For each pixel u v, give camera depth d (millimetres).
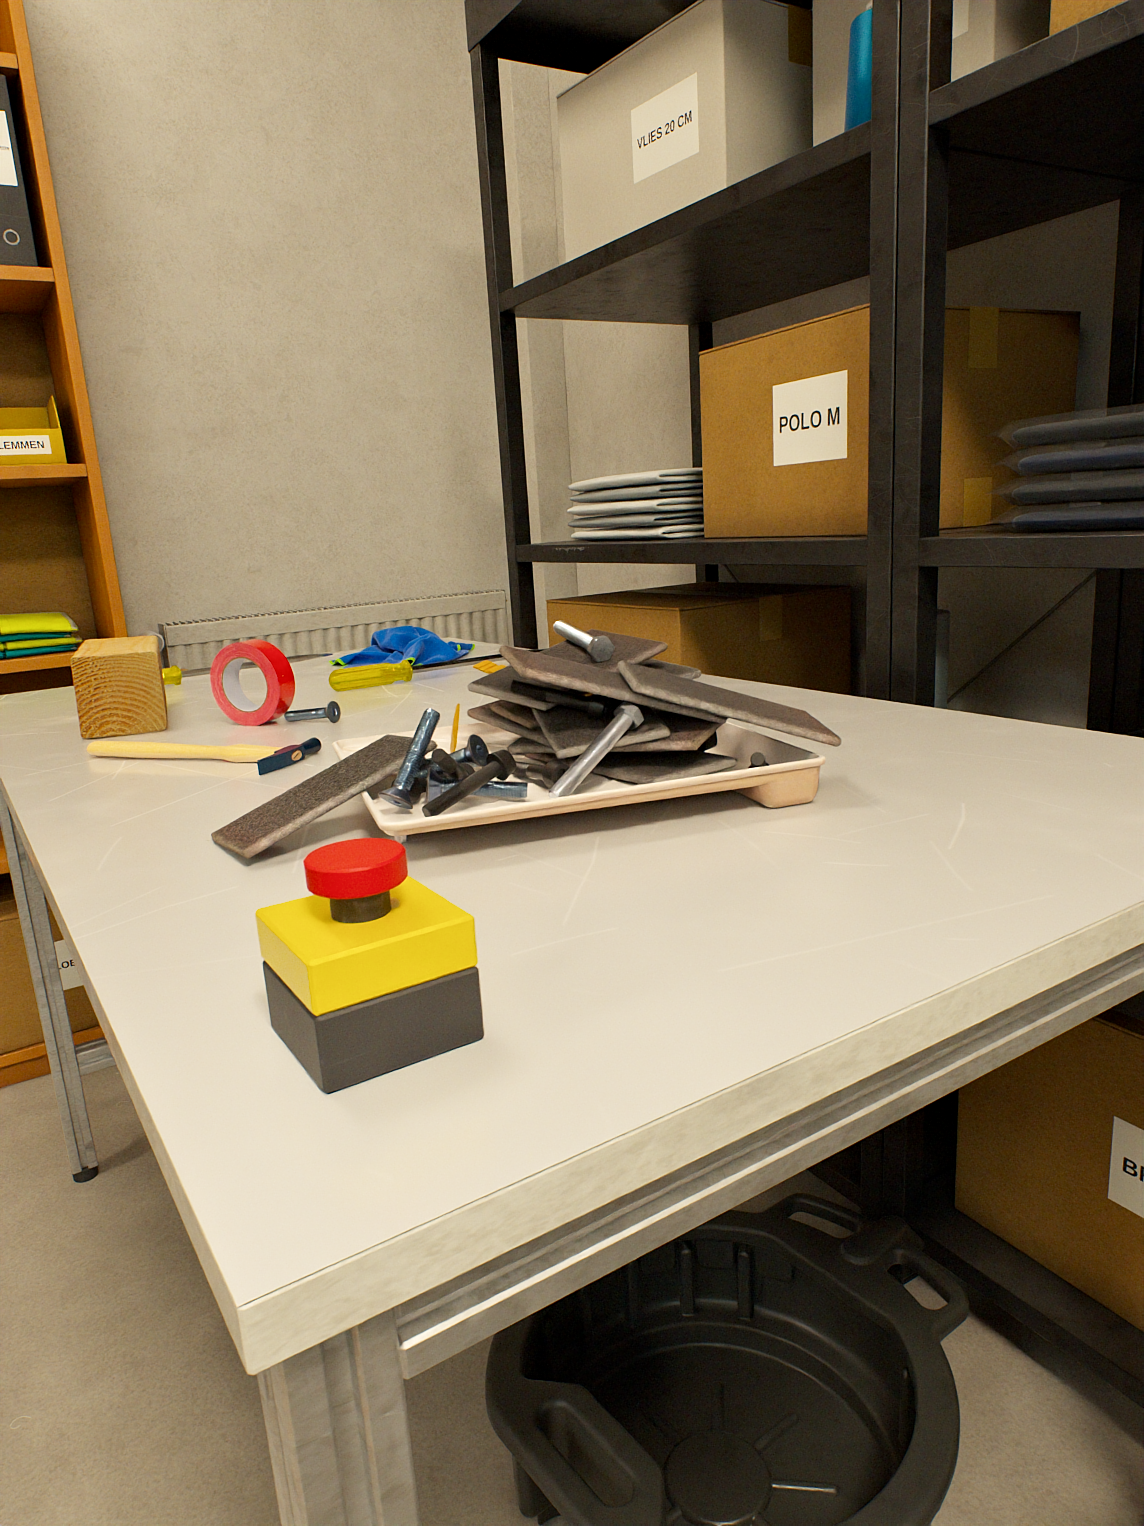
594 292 1629
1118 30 824
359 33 2190
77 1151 1615
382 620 2346
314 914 410
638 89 1520
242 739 1050
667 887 563
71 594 2082
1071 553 937
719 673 1606
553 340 2441
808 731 688
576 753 681
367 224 2269
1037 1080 1150
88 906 593
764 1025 408
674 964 468
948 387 1230
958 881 544
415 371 2384
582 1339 1188
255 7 2080
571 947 493
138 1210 1552
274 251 2180
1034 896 518
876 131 1033
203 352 2144
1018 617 1538
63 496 2044
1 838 2005
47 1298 1383
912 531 1083
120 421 2087
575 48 1766
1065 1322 1109
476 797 683
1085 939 481
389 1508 330
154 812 789
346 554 2377
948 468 1254
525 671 654
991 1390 1147
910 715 957
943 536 1080
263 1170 336
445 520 2488
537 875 595
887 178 1032
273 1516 1055
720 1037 401
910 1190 1278
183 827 743
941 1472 888
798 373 1278
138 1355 1275
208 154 2083
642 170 1544
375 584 2425
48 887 643
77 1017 1978
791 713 732
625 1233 367
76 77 1945
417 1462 1105
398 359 2358
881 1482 1048
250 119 2111
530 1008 435
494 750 826
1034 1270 1185
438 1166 332
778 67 1430
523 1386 1001
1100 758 767
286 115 2145
